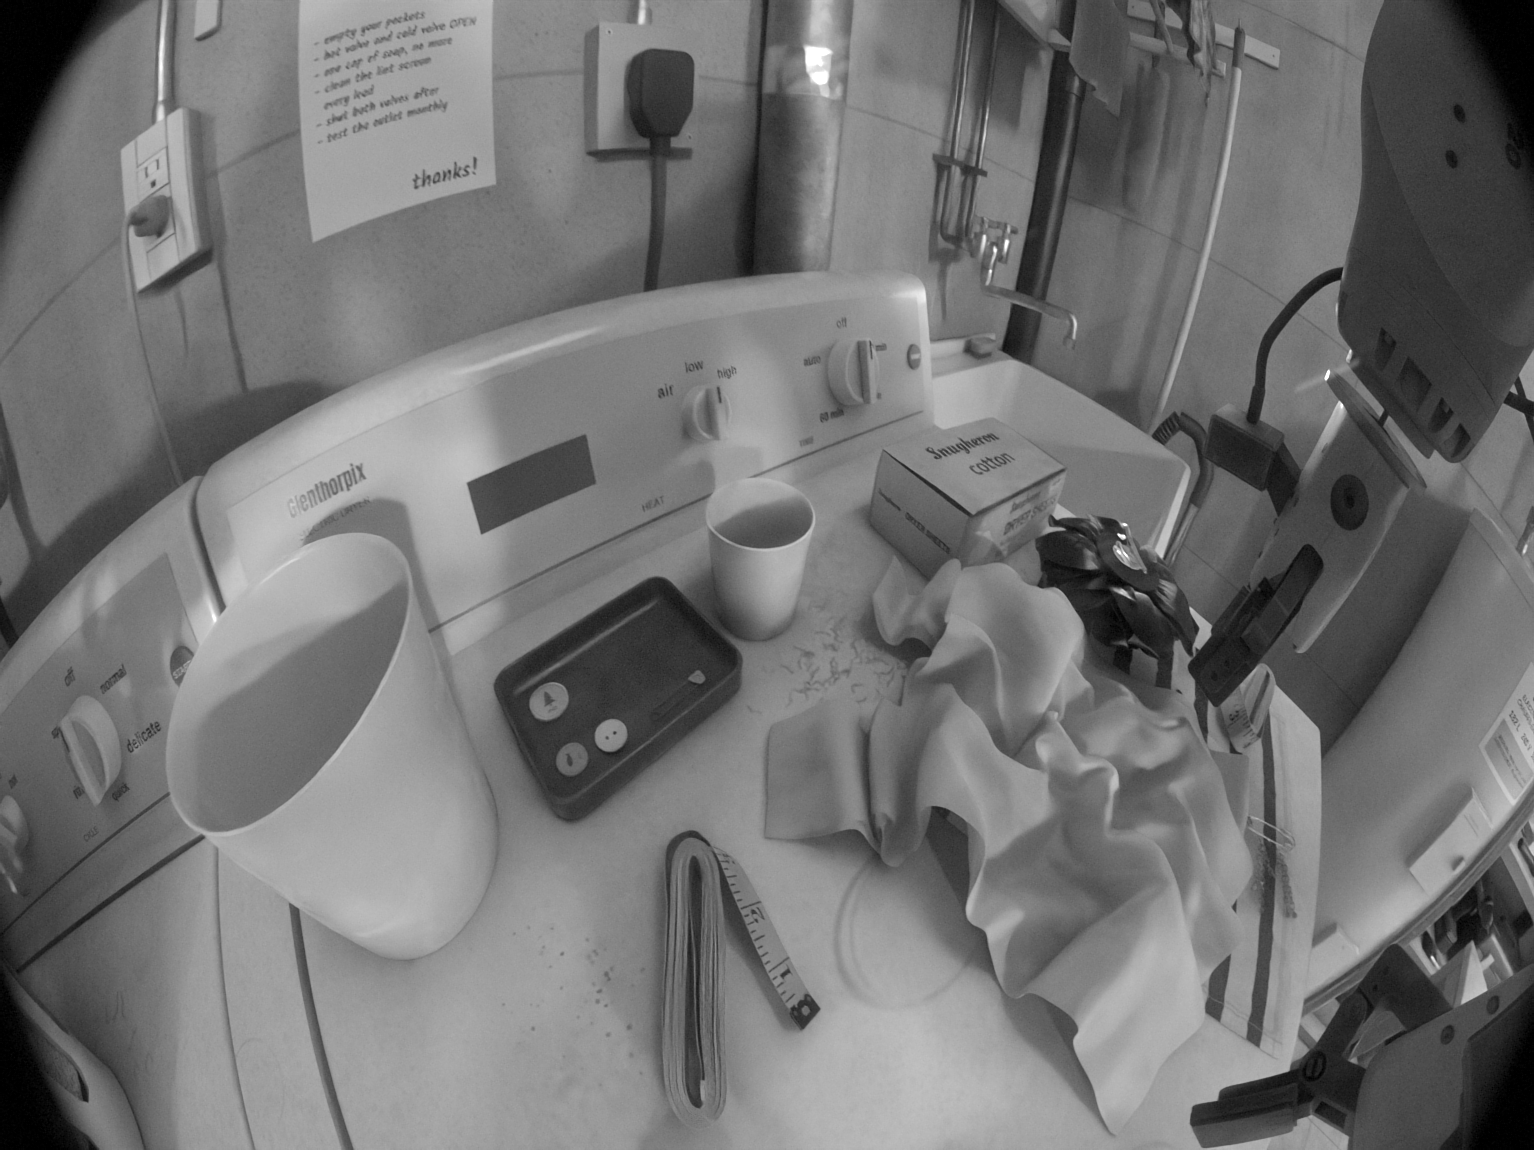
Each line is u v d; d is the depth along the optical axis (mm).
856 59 519
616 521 335
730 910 199
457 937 169
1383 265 69
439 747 151
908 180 703
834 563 367
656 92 344
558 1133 124
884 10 491
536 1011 156
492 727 246
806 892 207
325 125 210
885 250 754
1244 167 572
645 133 374
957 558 332
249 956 119
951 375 899
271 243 225
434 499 250
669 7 353
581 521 318
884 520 386
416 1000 144
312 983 129
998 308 1100
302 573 154
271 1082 86
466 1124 116
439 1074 126
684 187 491
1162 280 859
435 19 225
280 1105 81
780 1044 161
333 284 290
